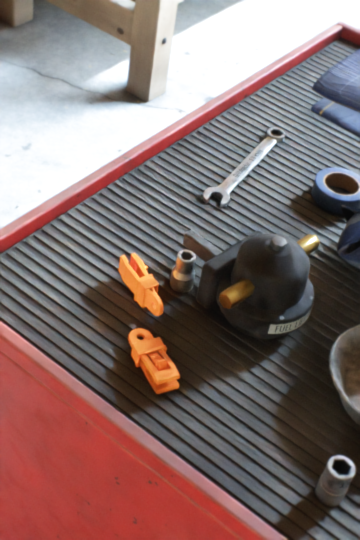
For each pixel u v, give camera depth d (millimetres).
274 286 724
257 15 3072
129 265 778
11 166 2270
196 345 750
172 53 2803
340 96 1032
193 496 638
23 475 823
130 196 890
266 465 669
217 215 883
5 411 777
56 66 2658
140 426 682
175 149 959
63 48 2741
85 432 698
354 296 821
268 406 711
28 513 862
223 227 871
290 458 678
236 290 721
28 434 770
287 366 746
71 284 785
